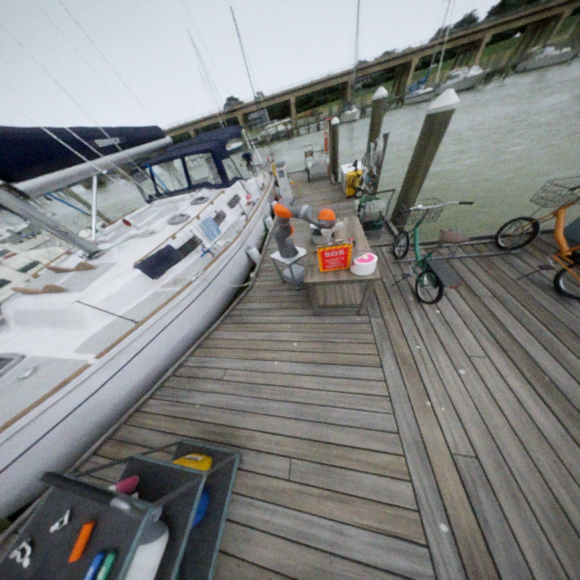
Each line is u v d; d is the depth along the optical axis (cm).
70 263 276.4
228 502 112.0
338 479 118.1
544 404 122.4
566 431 112.8
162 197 439.3
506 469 106.5
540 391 127.3
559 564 84.1
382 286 227.0
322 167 585.9
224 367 193.6
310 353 184.1
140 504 67.5
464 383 139.8
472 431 120.5
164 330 213.5
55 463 168.8
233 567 102.6
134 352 190.3
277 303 245.3
